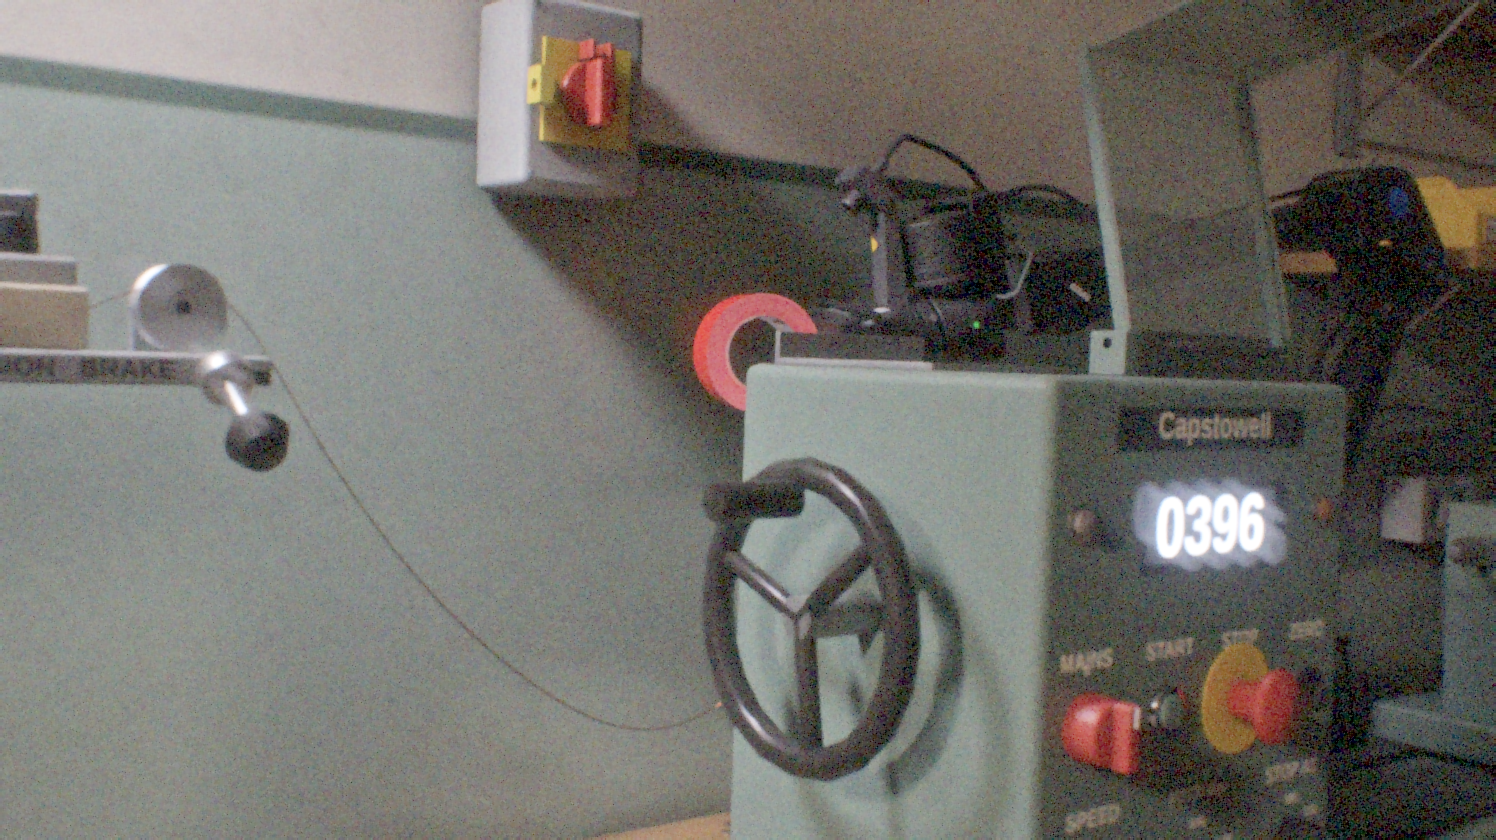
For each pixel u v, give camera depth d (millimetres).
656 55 1150
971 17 1352
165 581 949
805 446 841
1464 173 1895
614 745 1163
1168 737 769
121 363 695
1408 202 1339
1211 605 785
